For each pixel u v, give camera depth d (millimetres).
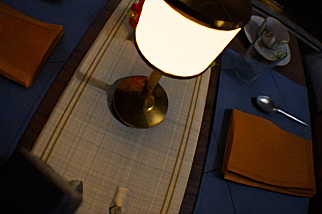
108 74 351
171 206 257
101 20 414
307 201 285
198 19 118
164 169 286
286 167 306
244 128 335
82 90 324
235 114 346
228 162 293
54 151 263
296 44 561
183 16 123
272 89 423
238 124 335
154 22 146
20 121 271
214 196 274
